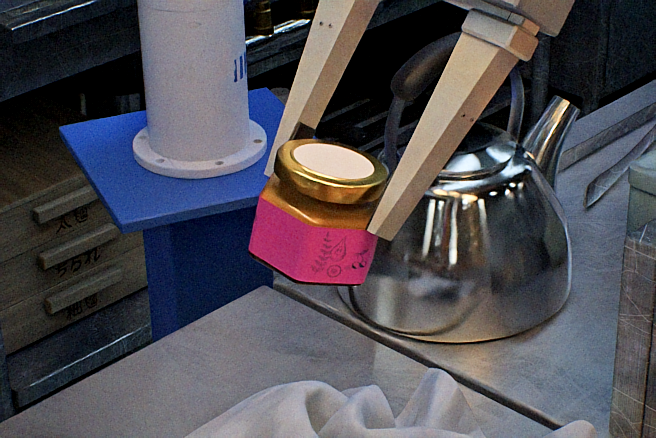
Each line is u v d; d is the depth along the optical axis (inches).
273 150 31.08
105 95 111.45
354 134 115.06
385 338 48.74
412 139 29.04
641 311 41.30
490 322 47.84
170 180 54.91
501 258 47.33
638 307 41.32
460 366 47.09
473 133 49.05
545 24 28.57
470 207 47.19
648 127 61.74
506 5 27.89
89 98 111.89
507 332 48.20
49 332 94.56
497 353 47.68
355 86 123.61
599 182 55.91
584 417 44.65
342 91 129.67
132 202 53.50
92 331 95.29
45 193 90.70
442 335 47.98
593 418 44.59
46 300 93.17
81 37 83.76
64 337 94.75
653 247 40.26
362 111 124.99
